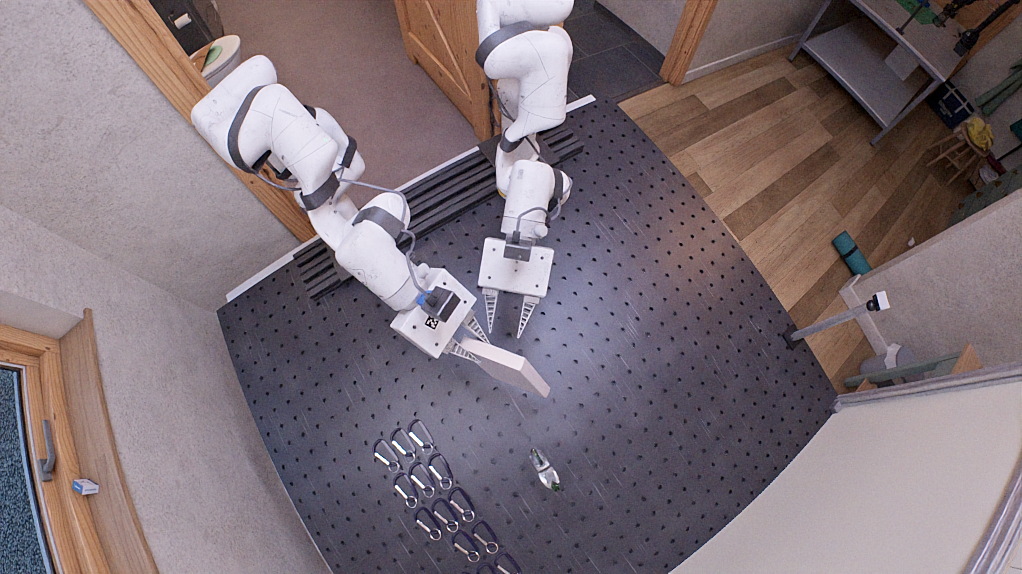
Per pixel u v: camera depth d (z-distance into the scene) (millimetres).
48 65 486
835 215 2019
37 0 389
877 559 411
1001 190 1482
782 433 950
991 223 915
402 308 615
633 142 1261
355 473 918
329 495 894
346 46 2420
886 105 2122
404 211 622
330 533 859
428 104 2207
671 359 1027
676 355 1031
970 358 937
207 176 1064
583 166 1223
